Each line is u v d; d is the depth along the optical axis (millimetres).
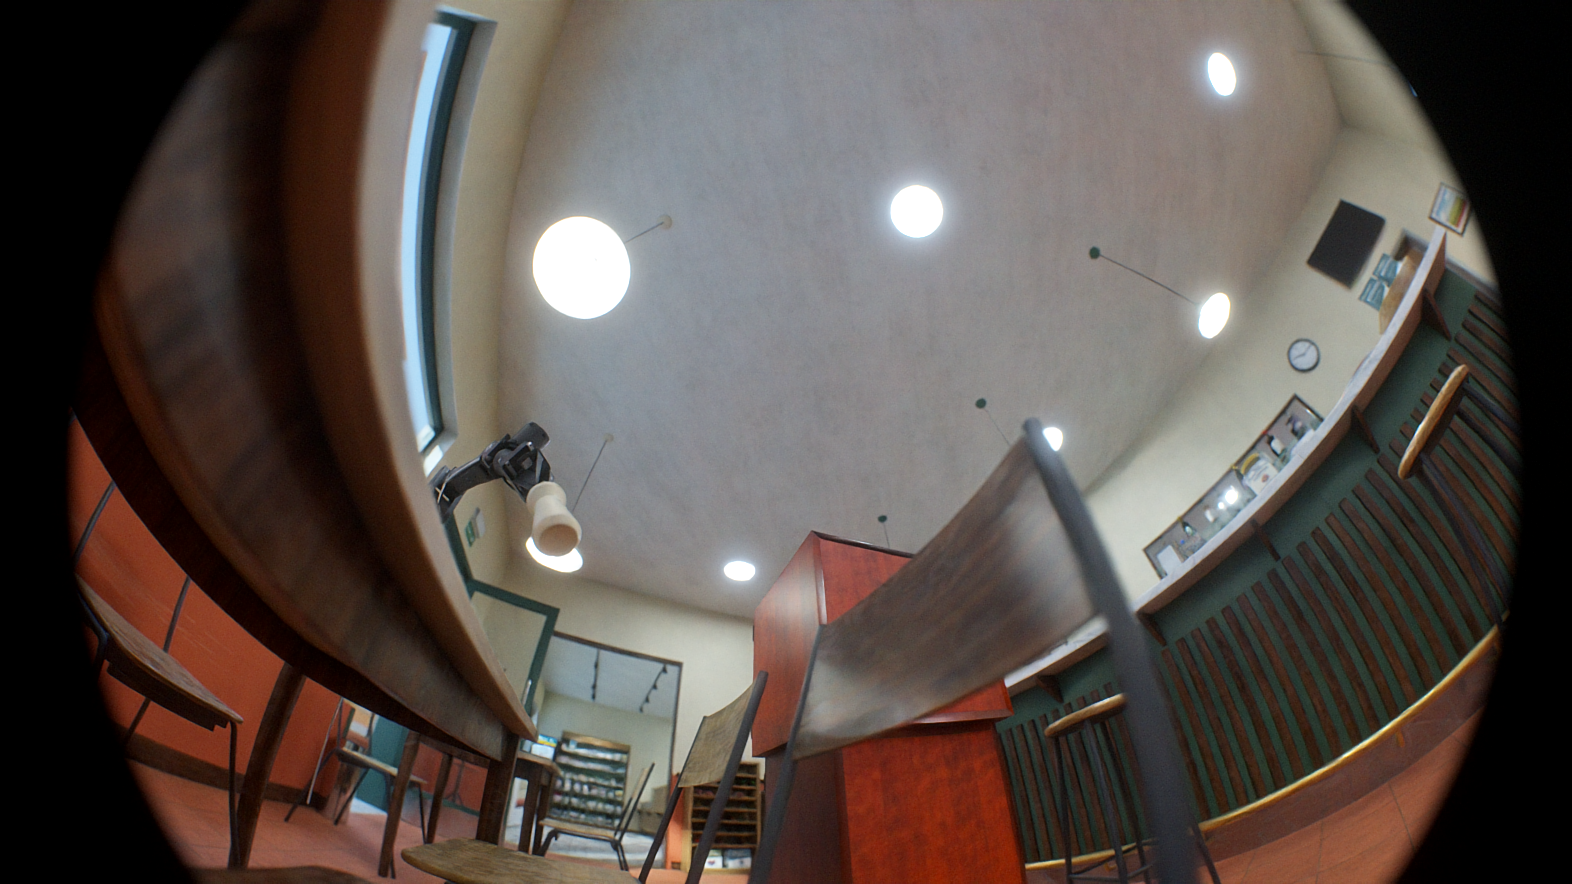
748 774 3726
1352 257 992
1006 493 292
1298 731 492
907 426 3197
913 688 280
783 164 1891
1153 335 2548
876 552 1003
